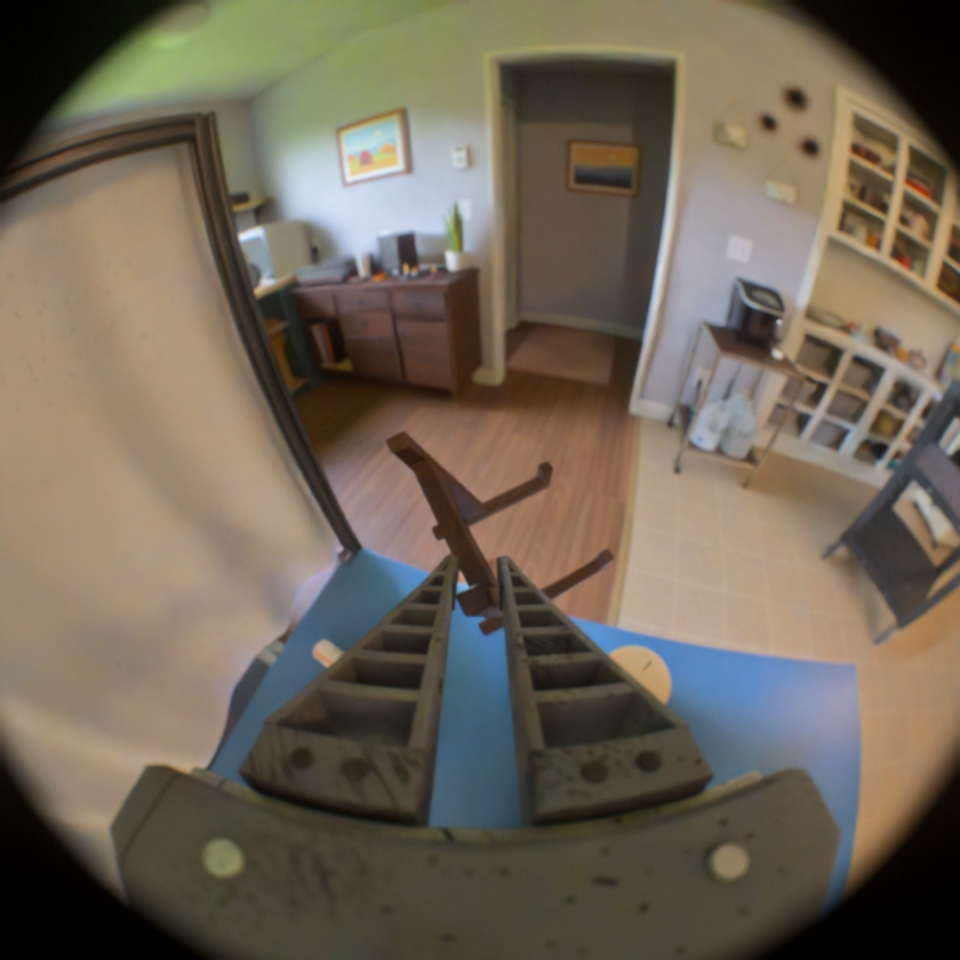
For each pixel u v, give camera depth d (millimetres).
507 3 644
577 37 722
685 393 1802
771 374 1460
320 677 62
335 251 2018
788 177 801
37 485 112
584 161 2039
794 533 1278
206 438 262
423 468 164
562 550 1343
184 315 201
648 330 1663
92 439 150
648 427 1921
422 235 1762
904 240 682
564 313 3089
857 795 135
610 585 1212
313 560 441
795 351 1316
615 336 2984
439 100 1143
